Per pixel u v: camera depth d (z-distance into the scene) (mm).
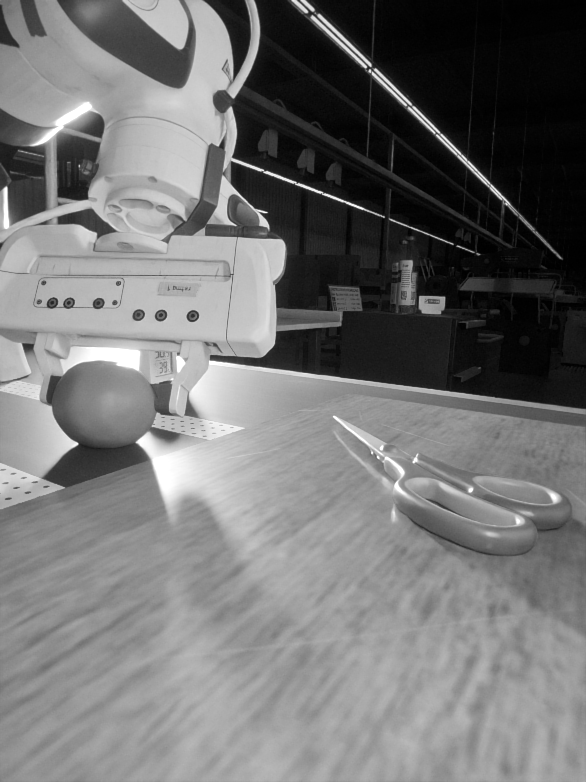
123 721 116
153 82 332
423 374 2033
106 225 15330
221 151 367
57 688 124
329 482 275
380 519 232
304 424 395
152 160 334
